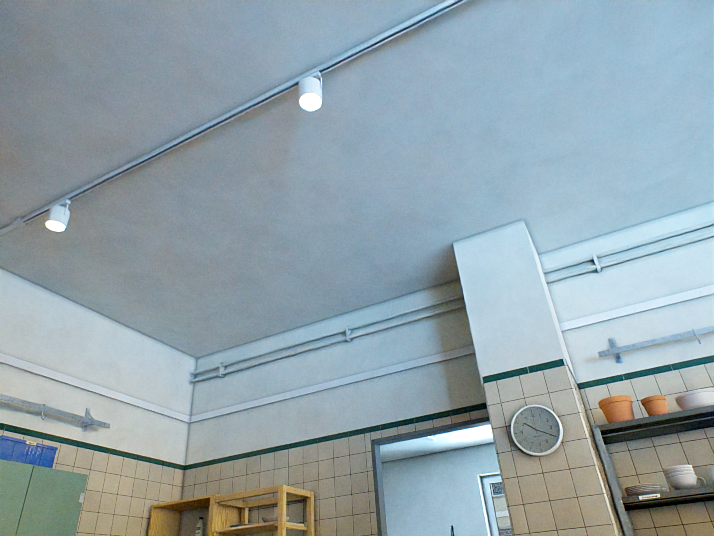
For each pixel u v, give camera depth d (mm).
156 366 5148
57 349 4253
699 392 3061
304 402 4769
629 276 3916
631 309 3777
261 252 4068
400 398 4338
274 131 3042
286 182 3414
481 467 7358
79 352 4426
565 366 3287
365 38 2575
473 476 7353
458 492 7349
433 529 7280
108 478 4314
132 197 3445
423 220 3850
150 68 2642
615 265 4003
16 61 2564
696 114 3132
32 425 3886
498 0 2451
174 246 3932
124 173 3210
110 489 4300
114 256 3993
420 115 3008
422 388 4287
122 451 4507
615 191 3702
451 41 2618
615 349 3579
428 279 4571
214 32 2499
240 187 3427
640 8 2530
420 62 2710
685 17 2585
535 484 3061
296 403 4805
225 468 4845
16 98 2743
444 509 7333
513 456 3188
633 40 2677
